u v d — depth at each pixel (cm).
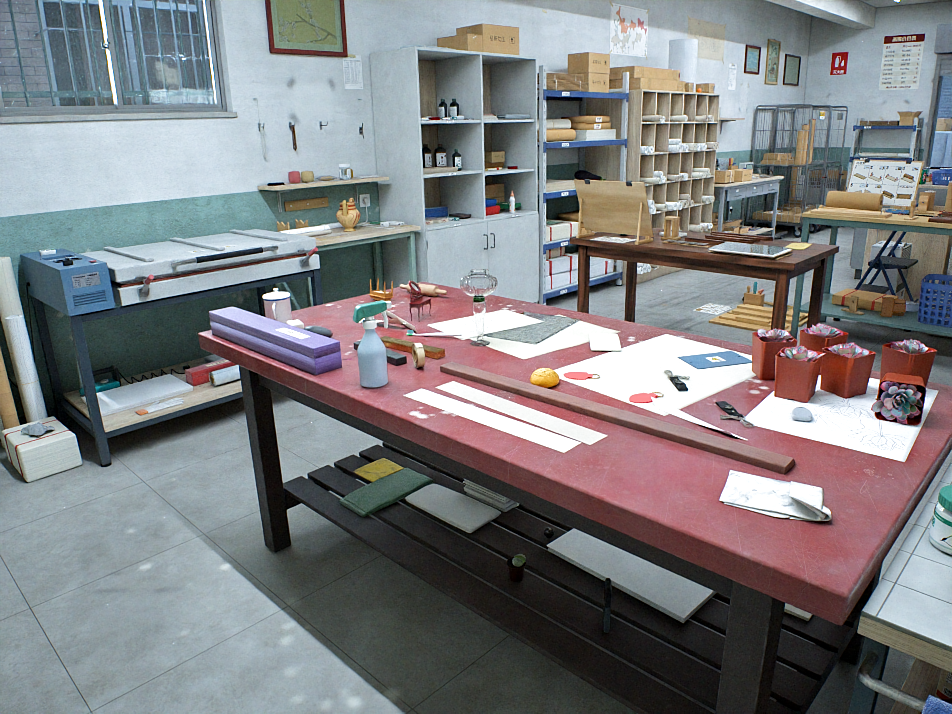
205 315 402.9
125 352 373.5
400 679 183.8
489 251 498.4
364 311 166.7
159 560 238.2
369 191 469.7
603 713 170.9
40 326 332.6
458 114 475.4
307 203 435.8
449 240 467.5
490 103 534.0
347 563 235.0
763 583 99.6
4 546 247.1
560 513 140.1
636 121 587.0
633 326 218.0
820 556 99.6
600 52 621.4
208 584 224.9
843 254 761.9
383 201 473.7
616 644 164.2
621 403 157.8
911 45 876.2
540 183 526.0
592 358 188.9
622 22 636.1
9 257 316.2
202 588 222.9
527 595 182.9
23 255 318.4
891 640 92.9
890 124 890.7
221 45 381.6
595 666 157.6
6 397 314.0
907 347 157.7
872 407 144.5
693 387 166.1
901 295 532.2
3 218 318.7
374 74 448.5
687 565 120.8
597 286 633.5
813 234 903.8
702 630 167.7
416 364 184.4
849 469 124.5
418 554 202.2
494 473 136.2
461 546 205.6
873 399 155.6
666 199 665.3
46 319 334.1
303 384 181.9
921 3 856.2
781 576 97.3
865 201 437.0
